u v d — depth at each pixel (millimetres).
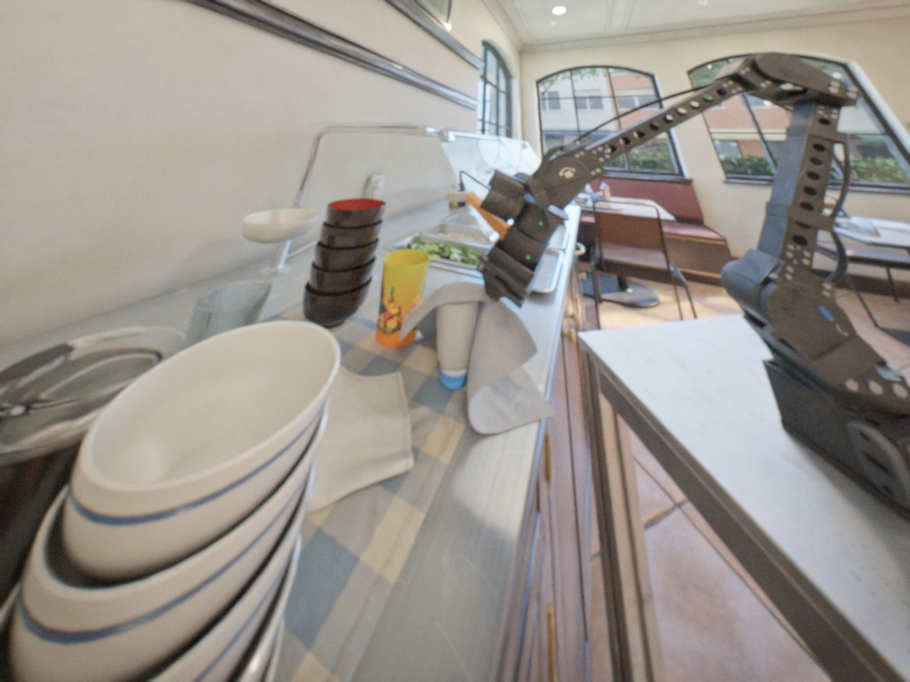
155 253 508
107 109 480
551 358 390
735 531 222
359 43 1045
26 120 409
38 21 430
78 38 462
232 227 620
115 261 466
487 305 361
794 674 517
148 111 525
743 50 3093
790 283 291
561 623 362
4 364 341
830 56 2799
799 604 186
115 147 482
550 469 400
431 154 1445
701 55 3229
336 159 900
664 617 575
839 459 249
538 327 451
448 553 196
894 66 2572
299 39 815
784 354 302
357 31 1069
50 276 409
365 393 315
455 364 332
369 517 213
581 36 3693
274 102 743
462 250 782
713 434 275
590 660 475
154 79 539
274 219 603
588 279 2050
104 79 482
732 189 2589
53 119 430
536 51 4075
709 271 2087
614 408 343
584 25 3369
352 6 1063
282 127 753
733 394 323
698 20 3139
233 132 647
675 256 2193
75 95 452
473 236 969
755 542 210
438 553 196
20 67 410
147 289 494
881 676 155
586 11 3032
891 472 218
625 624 286
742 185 2577
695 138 2878
